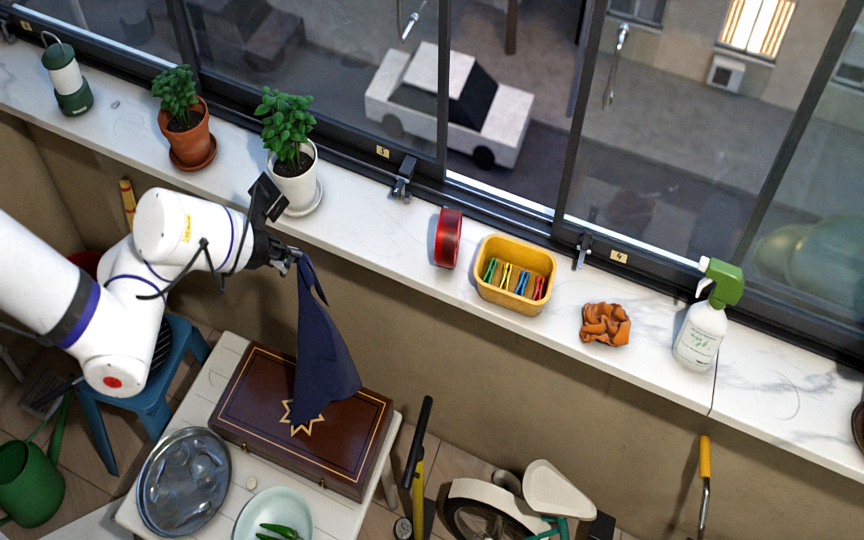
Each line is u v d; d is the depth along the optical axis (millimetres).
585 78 1257
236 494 1725
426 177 1673
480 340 1852
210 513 1697
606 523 1910
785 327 1421
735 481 1753
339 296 2026
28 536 2139
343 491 1702
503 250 1519
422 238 1577
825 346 1420
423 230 1591
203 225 1107
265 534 1667
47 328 985
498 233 1588
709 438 1636
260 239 1242
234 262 1181
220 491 1728
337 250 1570
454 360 1973
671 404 1670
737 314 1461
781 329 1442
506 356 1846
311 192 1593
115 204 2267
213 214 1135
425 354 2022
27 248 947
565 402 1861
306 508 1661
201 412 1847
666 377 1386
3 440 2311
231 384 1820
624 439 1849
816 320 1385
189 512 1698
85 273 1031
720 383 1380
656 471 1879
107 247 2503
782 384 1380
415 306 1885
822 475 1594
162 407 1950
